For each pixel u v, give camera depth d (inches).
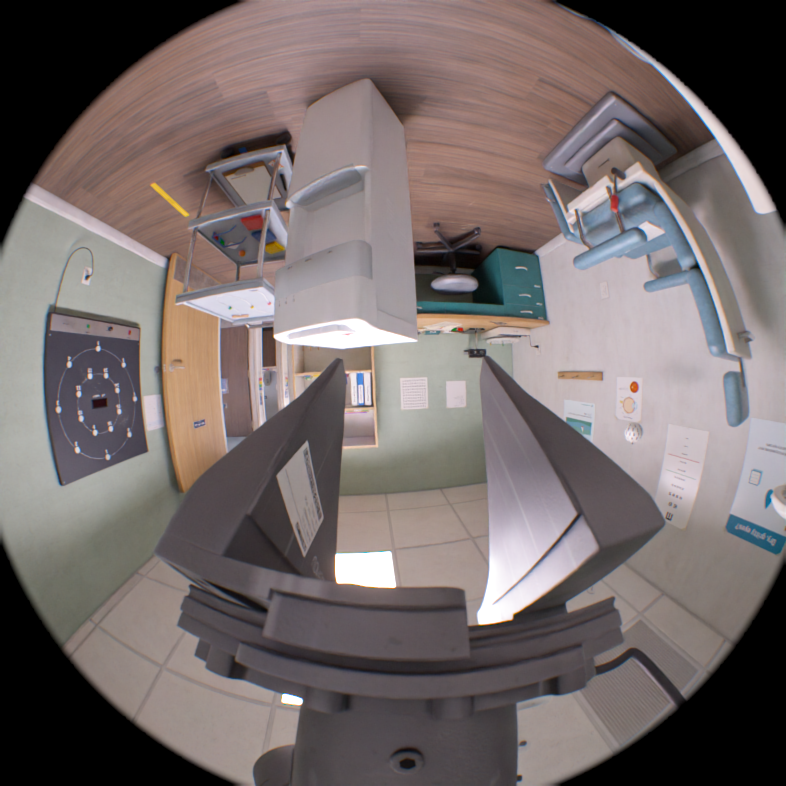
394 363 102.00
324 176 21.57
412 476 106.15
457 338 103.92
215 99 14.89
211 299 32.72
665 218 15.71
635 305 42.77
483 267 89.21
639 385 44.41
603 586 37.20
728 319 11.44
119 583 28.10
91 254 25.95
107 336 37.82
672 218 14.79
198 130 19.70
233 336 140.72
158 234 44.56
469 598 45.54
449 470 107.70
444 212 60.49
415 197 53.75
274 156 29.68
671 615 18.55
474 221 64.25
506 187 46.47
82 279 26.22
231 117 20.20
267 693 19.35
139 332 50.61
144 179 23.68
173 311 61.39
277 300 25.22
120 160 14.77
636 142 16.71
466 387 105.79
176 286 61.02
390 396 102.77
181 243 53.87
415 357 102.69
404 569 58.01
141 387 54.07
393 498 100.81
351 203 25.57
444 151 36.76
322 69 15.75
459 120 27.87
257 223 32.54
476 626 2.19
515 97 20.01
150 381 58.33
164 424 64.51
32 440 14.10
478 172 42.47
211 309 37.54
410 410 104.01
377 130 22.01
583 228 30.20
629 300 44.34
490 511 3.37
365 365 100.33
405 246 29.71
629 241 21.21
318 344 32.41
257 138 27.38
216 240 33.28
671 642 12.68
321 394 3.04
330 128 21.23
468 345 104.62
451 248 75.05
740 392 11.95
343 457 102.55
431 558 62.00
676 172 17.44
